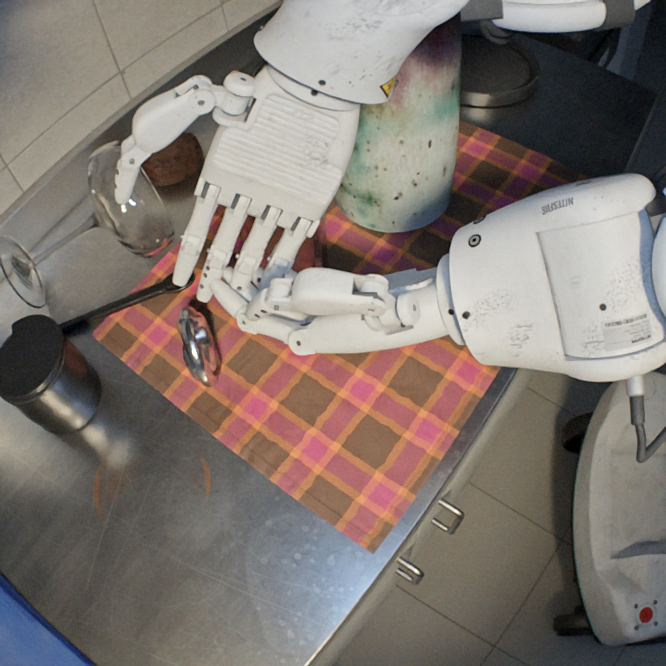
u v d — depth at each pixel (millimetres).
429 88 399
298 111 275
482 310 283
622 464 989
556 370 282
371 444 445
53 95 527
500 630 1123
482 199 560
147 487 443
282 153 296
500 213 280
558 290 263
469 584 1187
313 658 367
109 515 433
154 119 265
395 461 436
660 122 1904
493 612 1147
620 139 598
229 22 679
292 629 378
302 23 215
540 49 706
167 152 611
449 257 312
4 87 466
